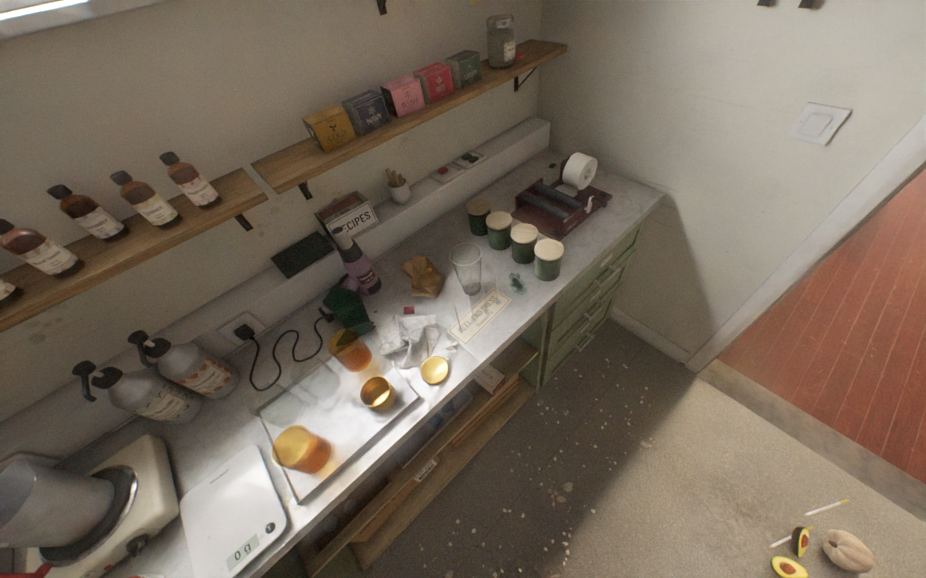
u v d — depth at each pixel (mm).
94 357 788
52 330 708
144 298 793
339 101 854
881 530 1189
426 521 1361
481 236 1120
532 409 1602
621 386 1624
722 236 1138
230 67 678
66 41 529
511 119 1328
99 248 631
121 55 574
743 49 823
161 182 701
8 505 571
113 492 644
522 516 1334
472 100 1144
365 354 870
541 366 1383
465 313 921
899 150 723
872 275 1864
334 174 949
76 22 516
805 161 861
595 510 1321
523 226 974
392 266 1075
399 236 1109
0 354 673
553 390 1650
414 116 858
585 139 1314
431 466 1341
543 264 906
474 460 1487
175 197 725
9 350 679
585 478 1394
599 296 1377
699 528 1250
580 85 1196
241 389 848
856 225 861
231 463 714
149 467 686
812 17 713
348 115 807
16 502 580
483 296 953
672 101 1007
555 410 1586
